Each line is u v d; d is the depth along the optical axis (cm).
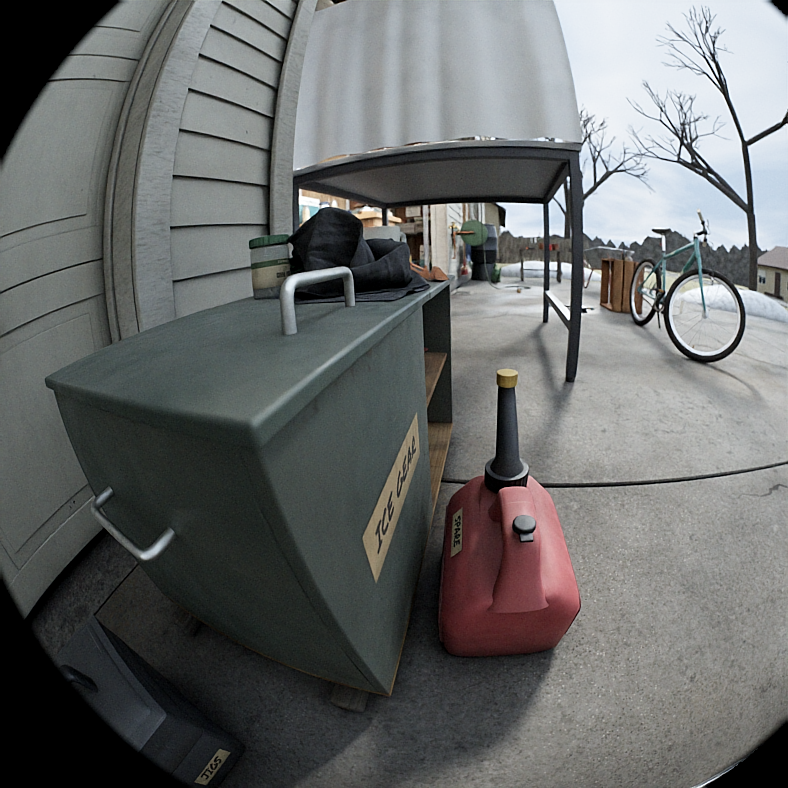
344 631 15.5
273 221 74.9
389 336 27.6
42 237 17.2
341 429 18.2
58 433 26.2
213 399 10.6
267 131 65.4
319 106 95.9
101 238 34.3
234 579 15.4
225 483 11.6
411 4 69.9
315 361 14.7
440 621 28.5
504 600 25.1
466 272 450.3
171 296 45.5
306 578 13.2
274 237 45.5
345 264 46.4
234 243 65.4
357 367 20.6
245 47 41.3
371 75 88.2
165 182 36.8
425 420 45.0
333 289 38.6
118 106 22.2
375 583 22.4
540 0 60.9
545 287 209.6
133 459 13.2
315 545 14.0
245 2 28.5
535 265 650.6
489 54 78.1
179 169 41.4
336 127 96.5
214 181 53.5
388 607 25.2
